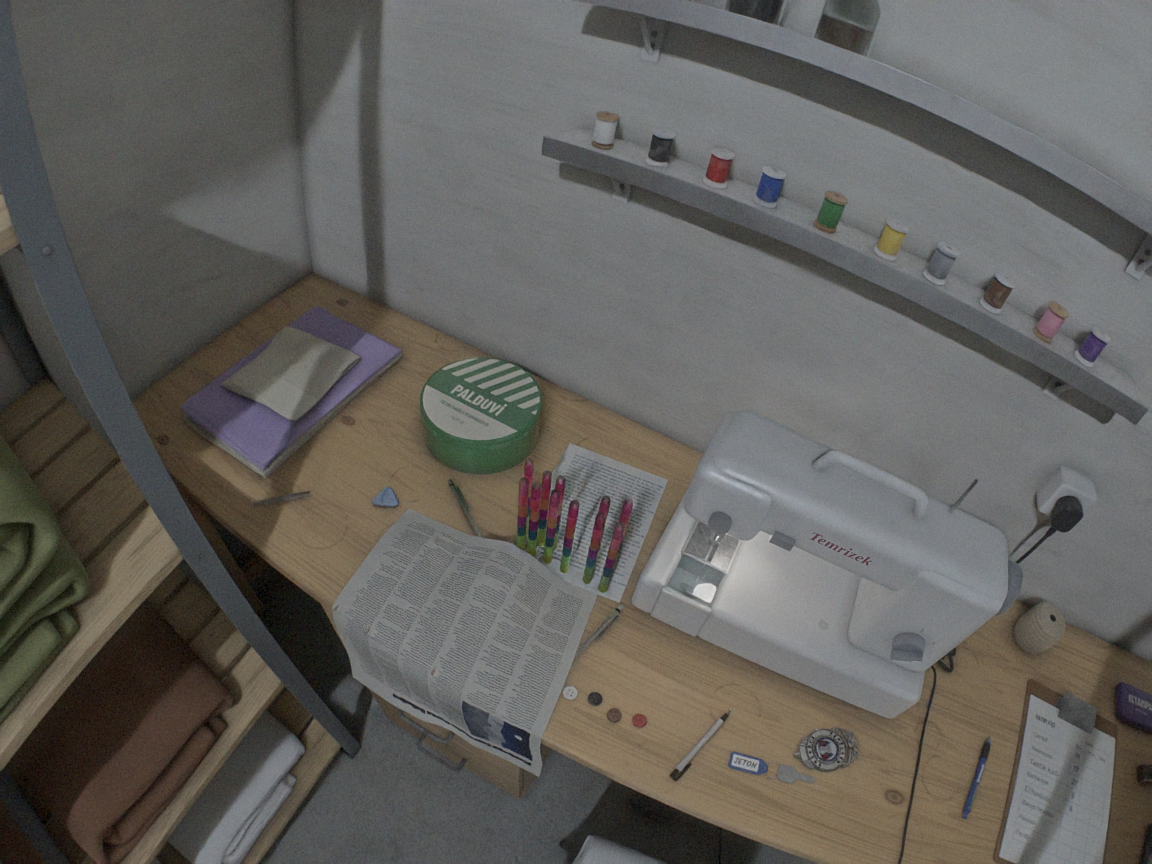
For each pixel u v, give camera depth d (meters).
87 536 0.485
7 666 0.333
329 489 0.804
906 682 0.691
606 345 0.963
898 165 0.618
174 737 0.615
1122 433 0.679
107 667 0.640
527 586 0.751
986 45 0.490
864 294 0.737
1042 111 0.506
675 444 1.018
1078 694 0.807
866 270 0.623
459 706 0.668
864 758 0.692
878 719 0.736
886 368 0.788
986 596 0.581
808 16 0.549
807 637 0.714
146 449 0.435
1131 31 0.405
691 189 0.646
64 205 0.547
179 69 0.622
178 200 0.747
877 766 0.686
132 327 0.759
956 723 0.746
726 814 0.616
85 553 0.472
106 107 0.540
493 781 1.127
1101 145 0.495
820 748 0.689
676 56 0.635
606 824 1.202
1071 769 0.702
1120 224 0.534
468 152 0.830
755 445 0.648
